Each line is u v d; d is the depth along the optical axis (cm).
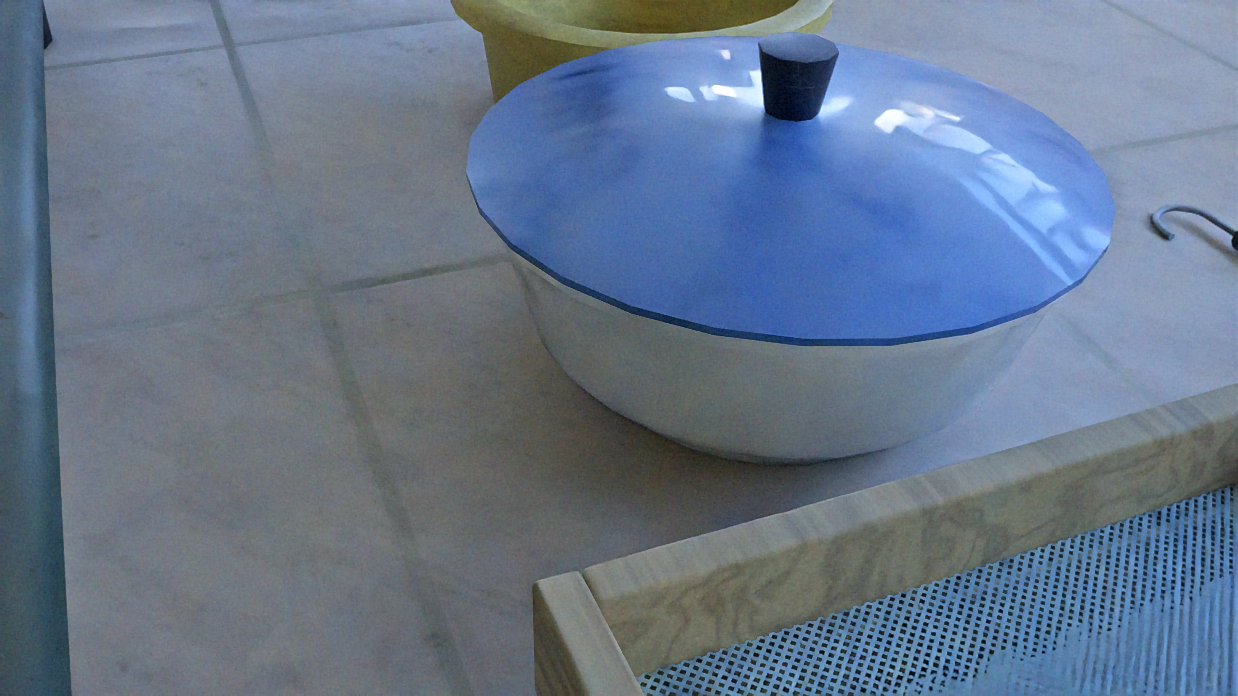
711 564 32.7
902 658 34.6
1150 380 55.1
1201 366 56.1
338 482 48.2
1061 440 37.4
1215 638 35.5
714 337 40.4
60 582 24.7
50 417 28.7
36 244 34.4
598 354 45.1
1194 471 39.6
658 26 83.6
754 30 65.5
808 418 43.6
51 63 80.6
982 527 36.5
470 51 83.9
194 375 53.5
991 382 46.9
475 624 42.5
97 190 66.7
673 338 41.7
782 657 34.5
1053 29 90.6
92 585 43.4
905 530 35.0
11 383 28.5
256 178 68.3
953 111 49.8
